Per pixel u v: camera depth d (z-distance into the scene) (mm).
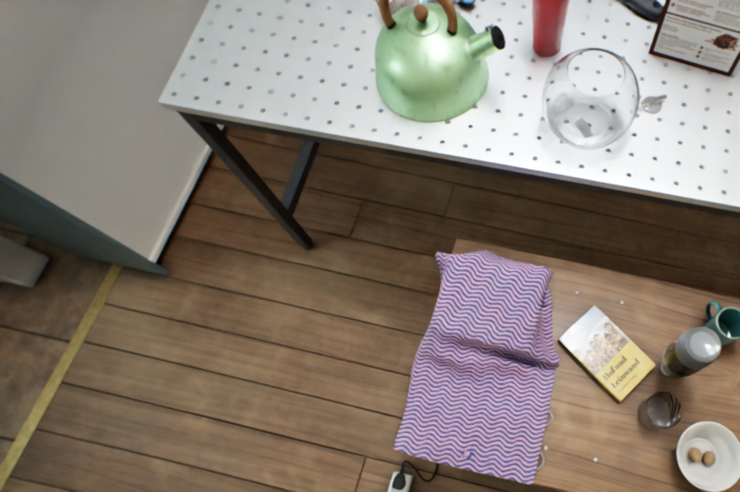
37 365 1575
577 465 1098
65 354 1585
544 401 1138
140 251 1562
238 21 1101
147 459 1490
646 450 1110
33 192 1215
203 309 1641
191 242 1717
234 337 1613
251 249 1712
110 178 1412
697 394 1152
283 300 1655
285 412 1539
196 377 1570
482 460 1094
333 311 1645
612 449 1110
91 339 1604
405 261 1706
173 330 1617
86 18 1264
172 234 1726
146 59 1445
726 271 1711
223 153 1197
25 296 1646
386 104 1037
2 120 1134
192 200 1769
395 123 1022
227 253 1706
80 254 1668
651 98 1022
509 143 1010
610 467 1098
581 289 1230
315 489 1470
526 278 1110
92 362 1580
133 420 1525
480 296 1109
